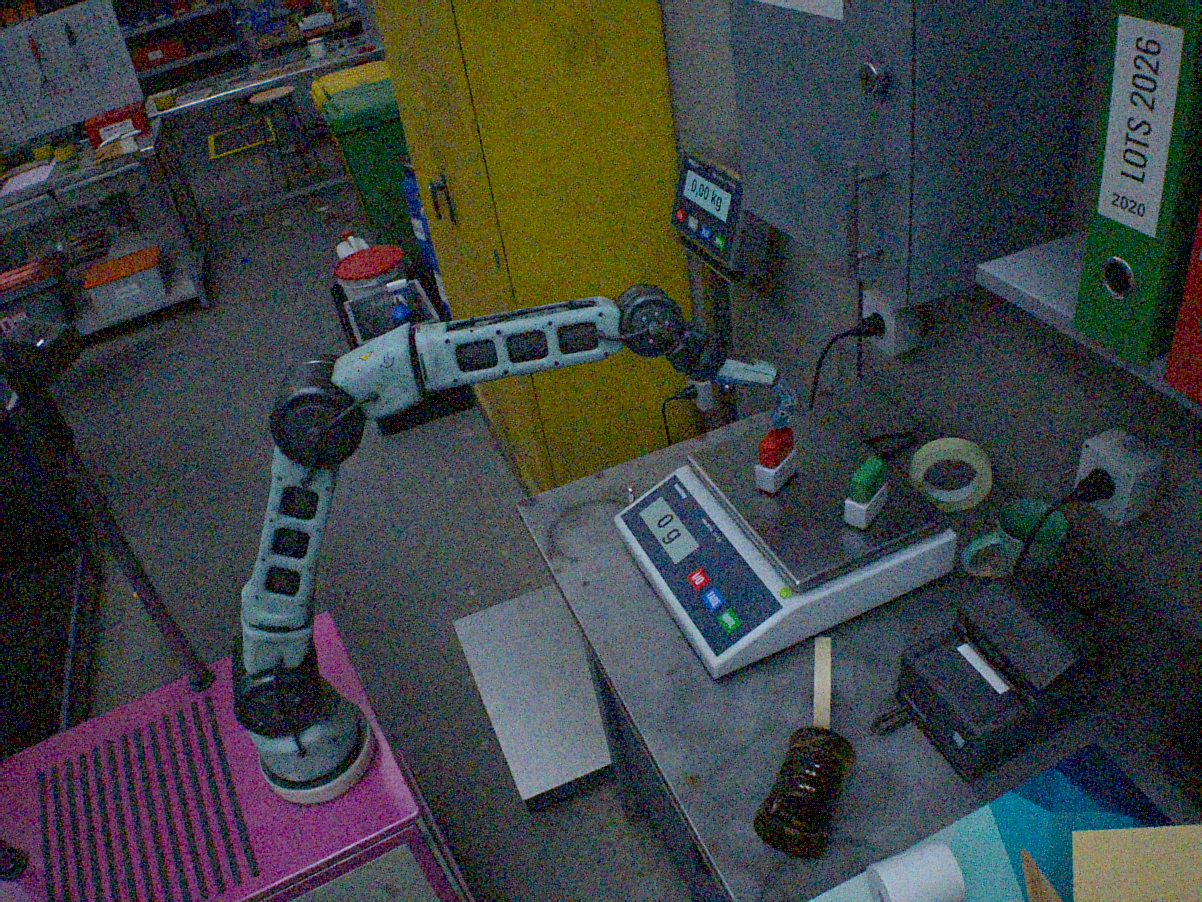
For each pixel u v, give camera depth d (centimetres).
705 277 175.4
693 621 112.6
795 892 86.8
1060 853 84.5
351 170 417.8
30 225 659.1
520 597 241.2
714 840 93.0
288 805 135.5
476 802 202.1
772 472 117.3
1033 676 89.0
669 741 104.0
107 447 355.6
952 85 84.0
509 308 203.7
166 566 287.1
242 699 122.6
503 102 178.3
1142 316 64.0
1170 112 55.0
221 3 801.8
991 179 92.0
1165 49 53.3
